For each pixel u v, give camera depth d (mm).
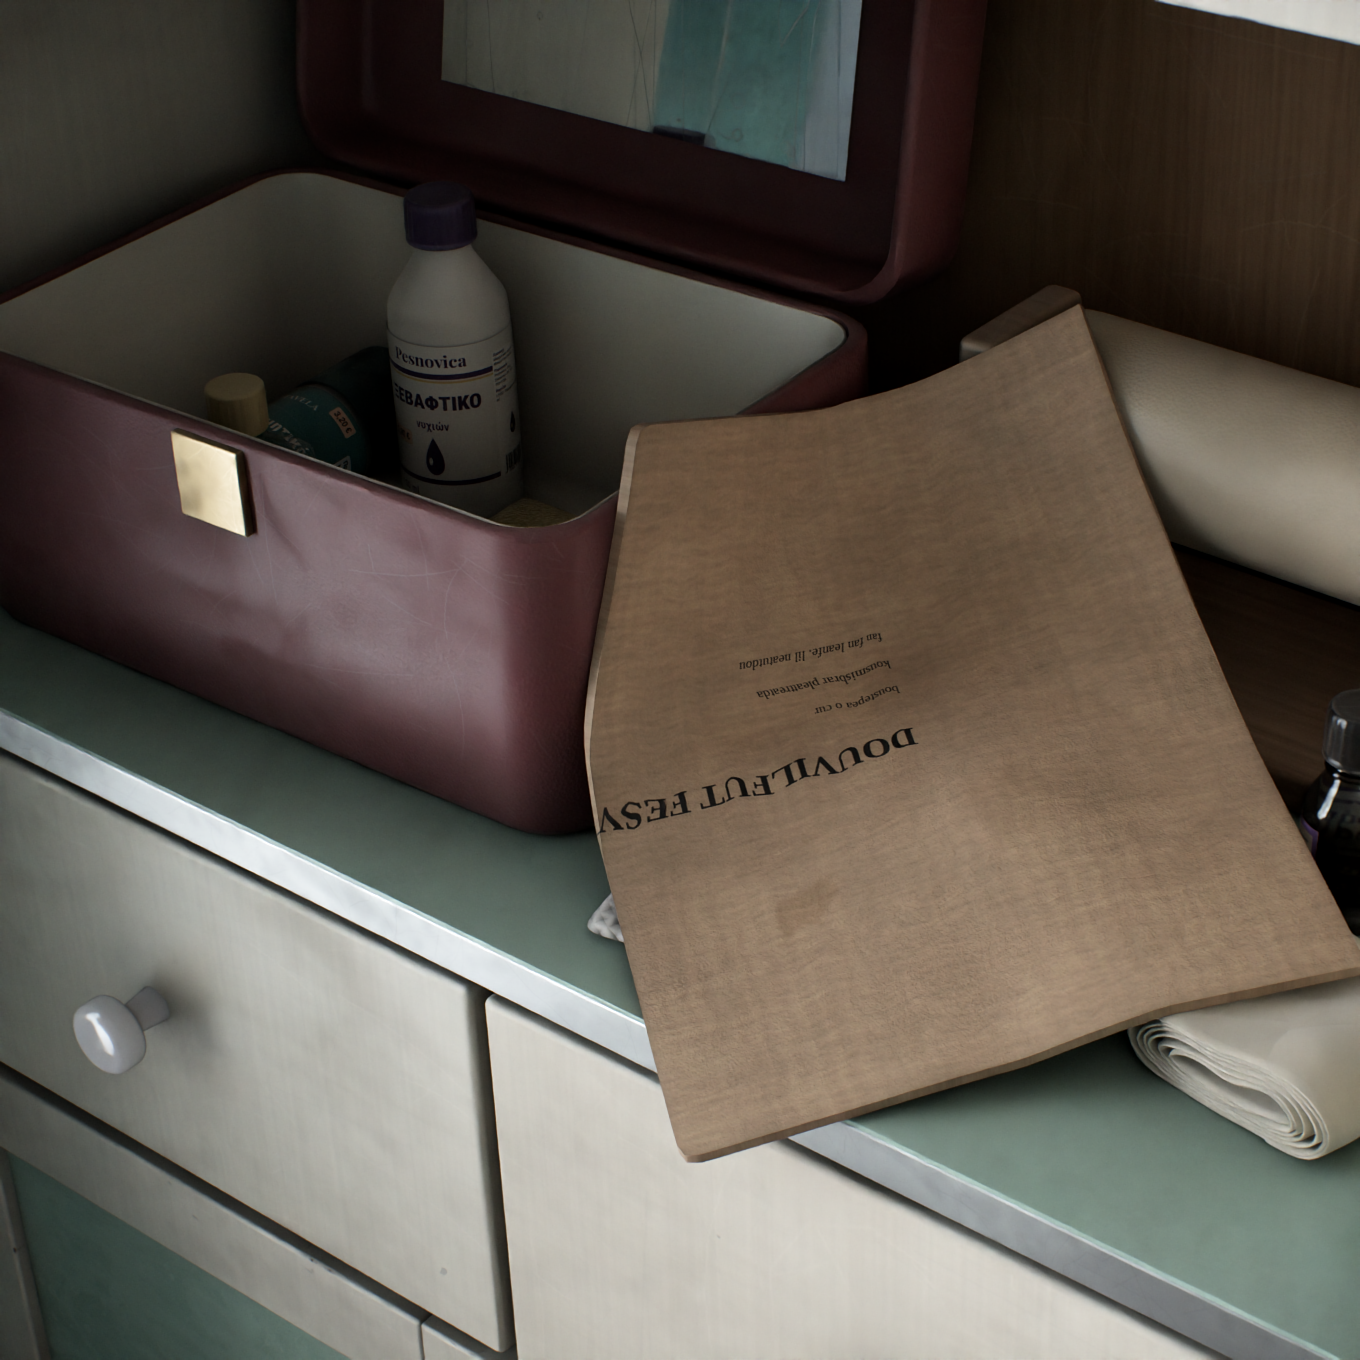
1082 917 907
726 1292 957
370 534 977
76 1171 1216
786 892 945
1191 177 1071
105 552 1075
